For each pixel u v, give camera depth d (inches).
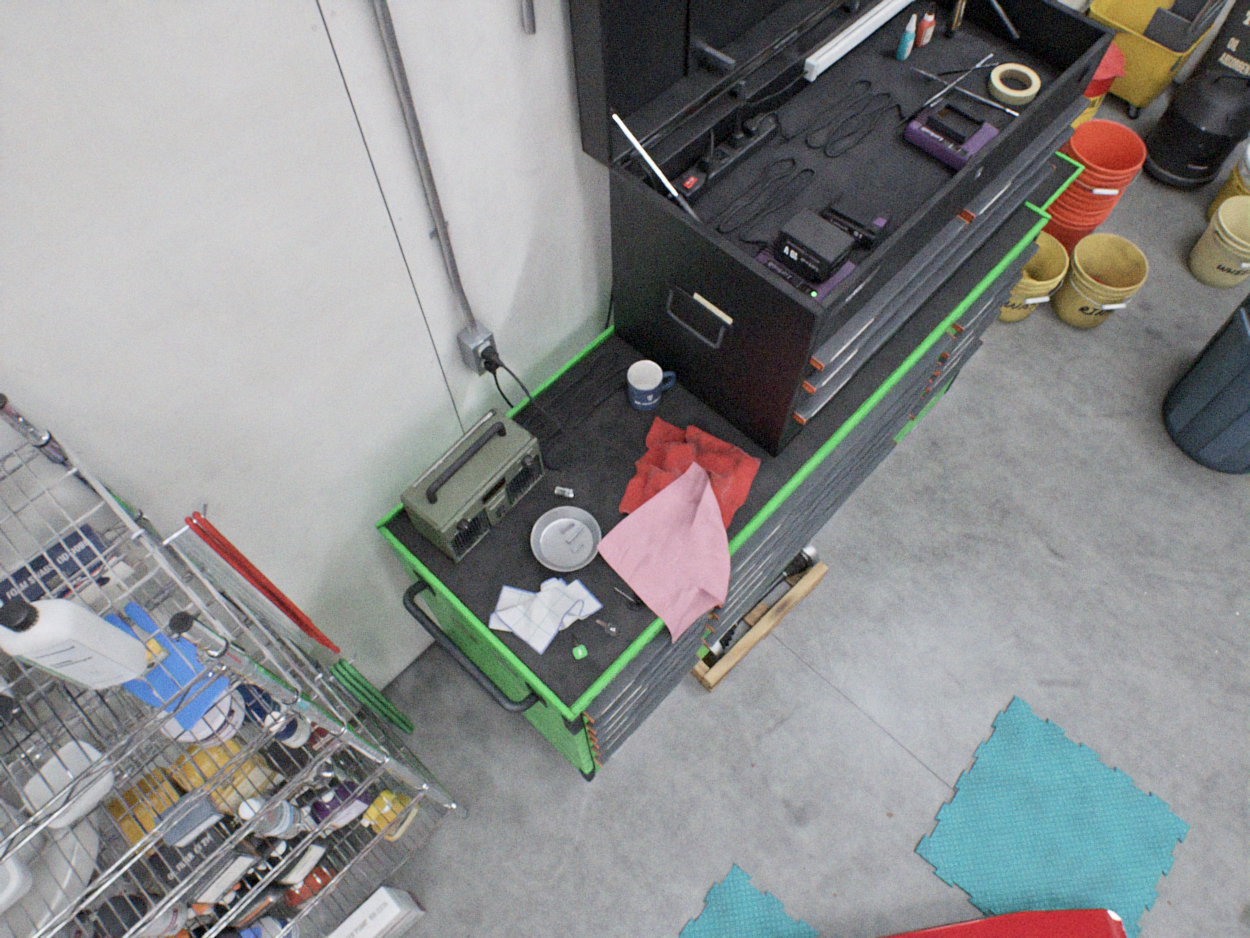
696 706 109.83
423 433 79.42
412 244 62.48
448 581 73.09
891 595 117.19
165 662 51.28
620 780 105.50
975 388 133.12
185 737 54.79
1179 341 137.98
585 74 61.04
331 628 89.41
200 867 54.55
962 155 72.90
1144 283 143.47
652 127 68.51
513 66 58.95
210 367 55.37
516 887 99.79
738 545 75.37
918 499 124.04
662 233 67.55
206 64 42.91
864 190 73.19
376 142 54.14
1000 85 78.33
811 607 116.22
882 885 100.47
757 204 72.24
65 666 37.46
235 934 75.08
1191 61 162.37
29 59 36.93
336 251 57.34
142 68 40.71
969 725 109.22
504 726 108.29
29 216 41.02
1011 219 93.40
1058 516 123.12
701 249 65.25
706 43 71.21
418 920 98.03
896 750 107.66
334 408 67.44
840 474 90.55
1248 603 117.40
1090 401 132.35
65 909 45.15
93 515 55.65
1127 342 137.71
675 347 78.37
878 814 104.11
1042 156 81.58
